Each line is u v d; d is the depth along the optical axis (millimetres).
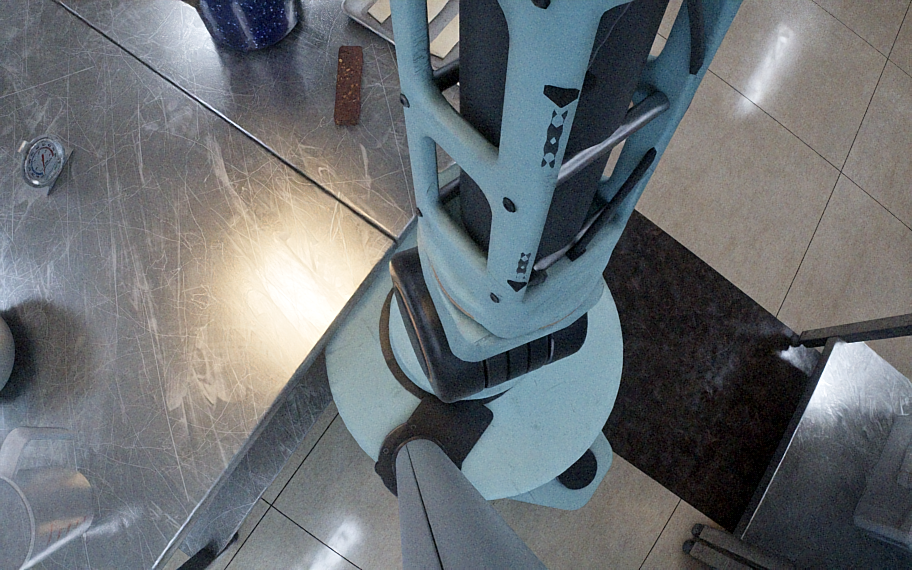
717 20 147
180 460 501
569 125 129
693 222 1541
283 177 568
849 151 1662
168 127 567
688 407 1429
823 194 1614
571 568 1316
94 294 524
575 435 582
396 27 159
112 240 537
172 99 574
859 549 1193
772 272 1537
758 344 1486
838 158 1650
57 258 527
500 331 278
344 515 1293
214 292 537
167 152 562
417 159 218
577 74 113
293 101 587
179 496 494
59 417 496
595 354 602
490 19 135
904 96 1743
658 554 1342
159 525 487
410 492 300
